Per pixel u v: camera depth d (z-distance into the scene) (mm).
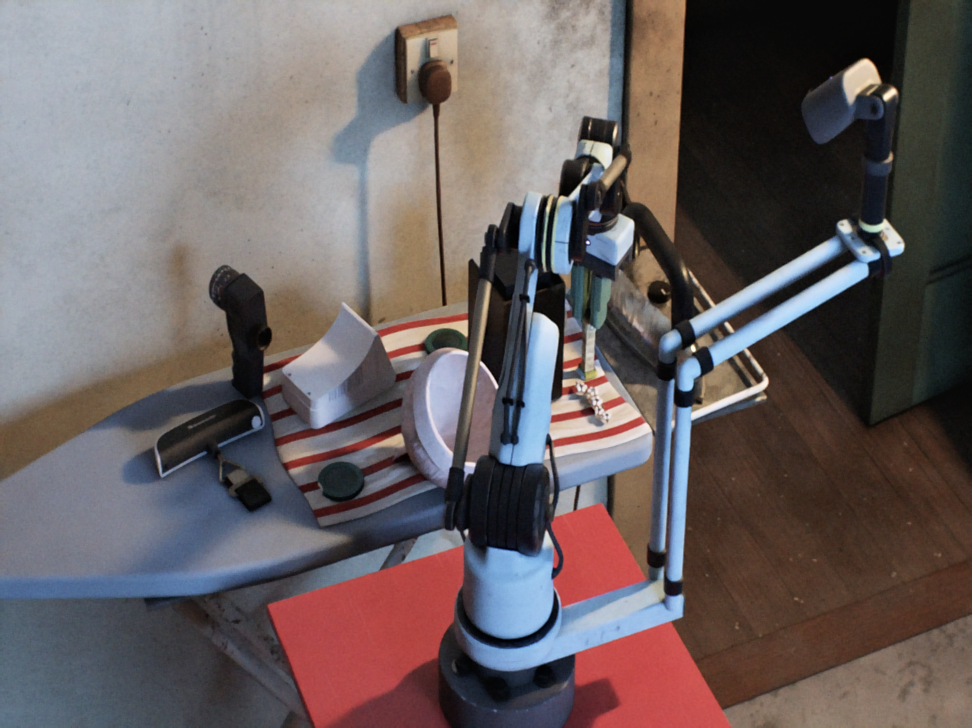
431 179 3038
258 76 2857
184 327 2973
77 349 2917
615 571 2590
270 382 2879
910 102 4001
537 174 3109
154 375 2985
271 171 2926
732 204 4909
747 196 4934
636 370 2928
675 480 2327
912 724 3723
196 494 2715
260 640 2947
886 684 3795
